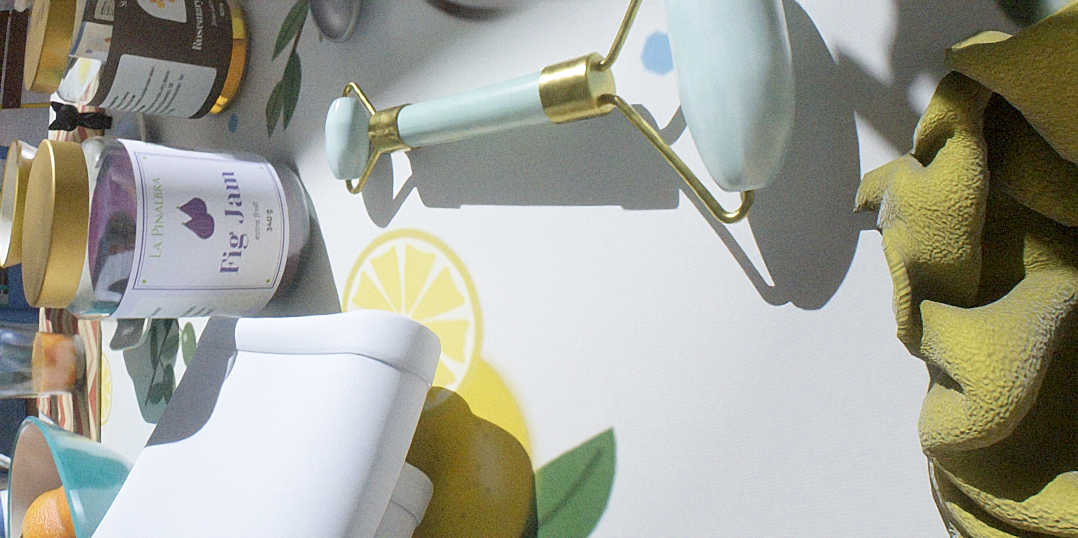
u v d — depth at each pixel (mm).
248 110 282
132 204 204
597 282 100
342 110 190
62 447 254
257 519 102
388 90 187
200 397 163
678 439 65
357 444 103
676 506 56
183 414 162
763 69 57
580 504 80
